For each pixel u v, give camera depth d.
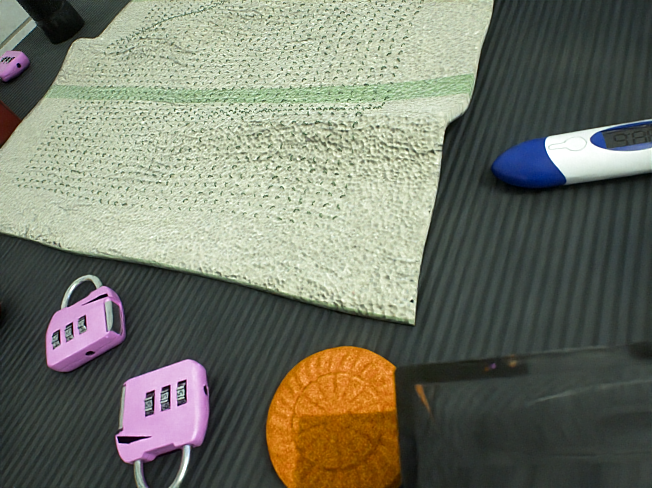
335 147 0.193
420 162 0.175
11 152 0.296
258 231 0.190
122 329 0.184
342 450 0.124
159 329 0.184
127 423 0.152
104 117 0.286
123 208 0.228
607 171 0.151
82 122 0.292
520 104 0.189
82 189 0.250
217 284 0.188
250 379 0.159
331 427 0.128
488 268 0.154
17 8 0.503
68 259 0.227
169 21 0.307
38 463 0.168
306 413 0.132
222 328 0.175
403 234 0.165
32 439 0.175
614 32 0.194
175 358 0.174
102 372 0.182
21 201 0.261
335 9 0.265
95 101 0.302
